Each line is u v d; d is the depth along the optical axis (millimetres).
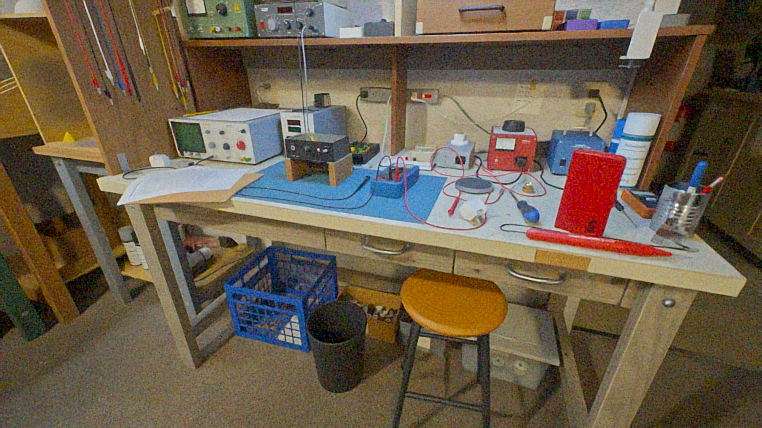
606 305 1640
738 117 2168
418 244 772
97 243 1492
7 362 1344
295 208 770
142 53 1020
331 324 1290
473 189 842
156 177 942
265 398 1188
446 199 819
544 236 617
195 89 1206
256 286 1777
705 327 1511
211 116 1126
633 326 649
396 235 701
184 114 1181
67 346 1414
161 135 1111
